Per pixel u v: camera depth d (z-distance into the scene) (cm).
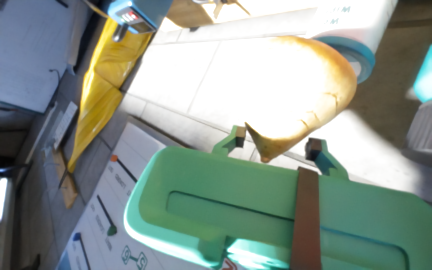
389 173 20.3
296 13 34.4
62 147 103.2
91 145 77.2
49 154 116.4
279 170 13.0
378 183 20.6
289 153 27.5
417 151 13.4
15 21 143.3
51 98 179.6
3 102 151.3
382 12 16.6
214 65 44.3
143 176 12.6
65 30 165.2
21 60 151.8
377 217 10.6
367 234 10.1
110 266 42.8
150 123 54.0
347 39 15.9
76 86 128.6
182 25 55.3
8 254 88.2
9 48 145.3
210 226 10.6
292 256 8.3
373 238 9.9
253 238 10.1
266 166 13.3
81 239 54.9
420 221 10.4
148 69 66.0
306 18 32.7
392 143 20.9
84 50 151.2
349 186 11.9
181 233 9.5
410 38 22.8
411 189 19.0
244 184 12.3
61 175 84.2
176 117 47.2
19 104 158.9
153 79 61.3
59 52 166.8
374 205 11.1
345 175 13.3
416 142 13.5
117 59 72.1
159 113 52.7
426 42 21.8
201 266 29.0
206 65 46.2
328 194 11.6
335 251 9.8
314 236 9.1
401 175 19.7
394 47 23.6
